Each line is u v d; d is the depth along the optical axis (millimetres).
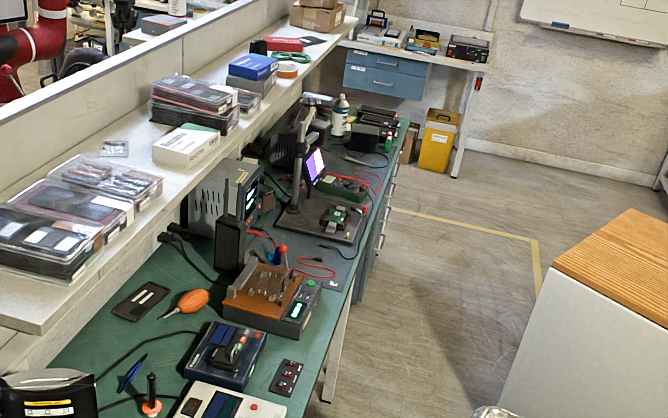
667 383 1694
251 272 1521
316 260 1744
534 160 4546
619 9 3939
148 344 1384
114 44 4368
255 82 1646
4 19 2346
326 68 4633
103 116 1378
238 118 1485
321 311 1557
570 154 4473
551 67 4227
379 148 2512
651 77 4094
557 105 4335
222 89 1444
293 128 2196
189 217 1757
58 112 1214
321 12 2359
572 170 4510
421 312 2834
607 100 4234
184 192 1199
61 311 862
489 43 3941
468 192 3989
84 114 1303
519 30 4168
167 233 1689
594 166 4456
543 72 4255
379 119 2772
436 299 2935
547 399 2005
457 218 3664
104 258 964
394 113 2855
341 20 2523
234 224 1545
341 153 2422
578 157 4468
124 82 1433
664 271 1893
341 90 4684
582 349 1860
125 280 1561
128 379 1289
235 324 1476
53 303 859
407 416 2284
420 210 3695
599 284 1786
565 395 1950
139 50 1486
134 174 1138
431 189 3962
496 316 2879
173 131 1331
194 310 1474
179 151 1250
